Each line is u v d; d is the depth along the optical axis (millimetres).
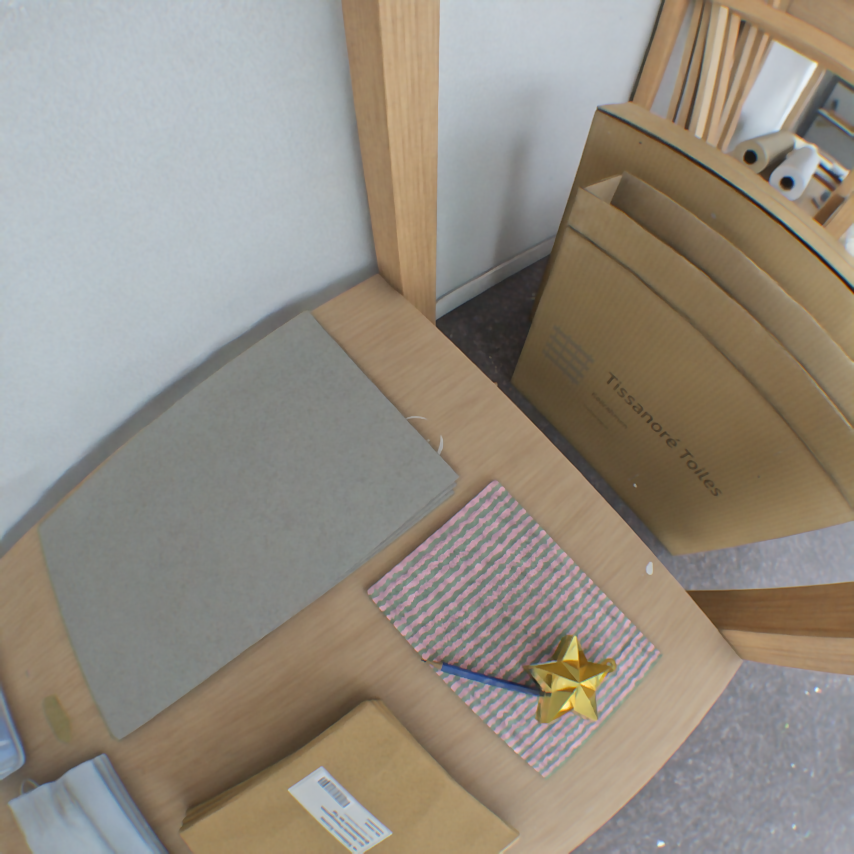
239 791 202
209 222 302
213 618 288
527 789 233
